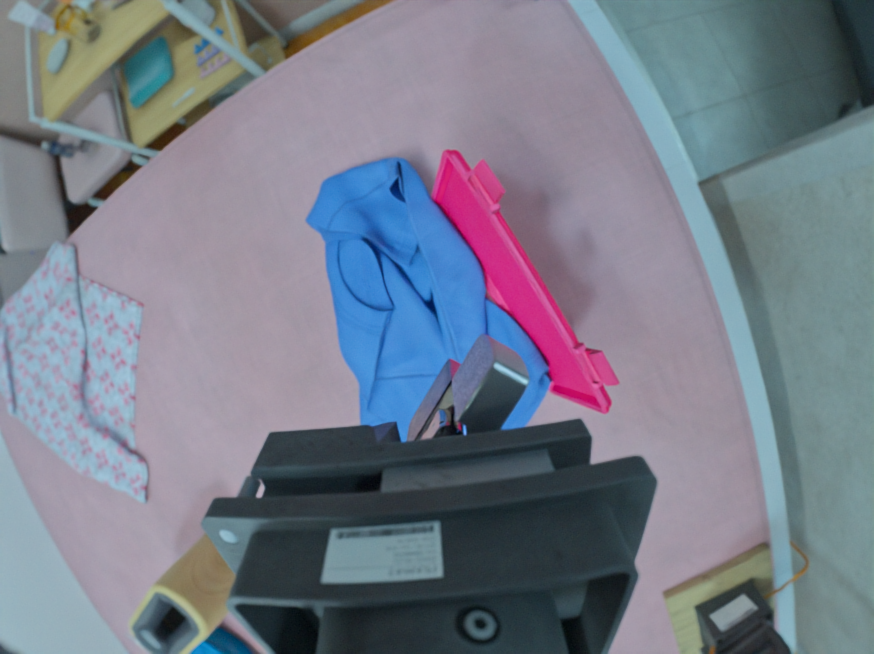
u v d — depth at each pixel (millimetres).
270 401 471
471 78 401
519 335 370
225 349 472
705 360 403
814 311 738
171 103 887
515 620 64
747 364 399
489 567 68
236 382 475
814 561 909
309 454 99
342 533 79
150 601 351
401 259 387
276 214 444
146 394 499
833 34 955
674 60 1077
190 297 471
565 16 379
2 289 992
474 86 402
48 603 515
